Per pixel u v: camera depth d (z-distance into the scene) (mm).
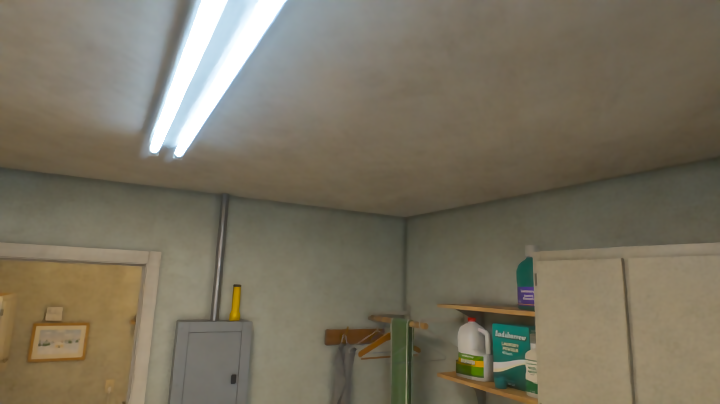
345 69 1008
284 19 824
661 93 1073
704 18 777
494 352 2153
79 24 864
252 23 726
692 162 1618
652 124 1270
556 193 2113
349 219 2942
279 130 1431
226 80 922
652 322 1381
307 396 2631
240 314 2512
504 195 2299
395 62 969
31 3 802
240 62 844
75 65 1035
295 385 2606
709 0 730
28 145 1698
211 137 1525
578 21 799
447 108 1208
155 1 784
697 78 993
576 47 884
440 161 1719
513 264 2284
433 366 2723
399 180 2052
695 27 804
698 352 1267
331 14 804
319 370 2690
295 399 2594
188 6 795
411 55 937
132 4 795
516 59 938
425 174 1926
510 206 2348
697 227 1589
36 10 823
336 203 2698
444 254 2759
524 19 798
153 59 993
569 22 803
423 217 2990
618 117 1228
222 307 2470
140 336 2248
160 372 2277
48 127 1481
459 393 2506
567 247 2028
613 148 1493
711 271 1263
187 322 2262
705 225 1568
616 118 1236
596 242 1911
